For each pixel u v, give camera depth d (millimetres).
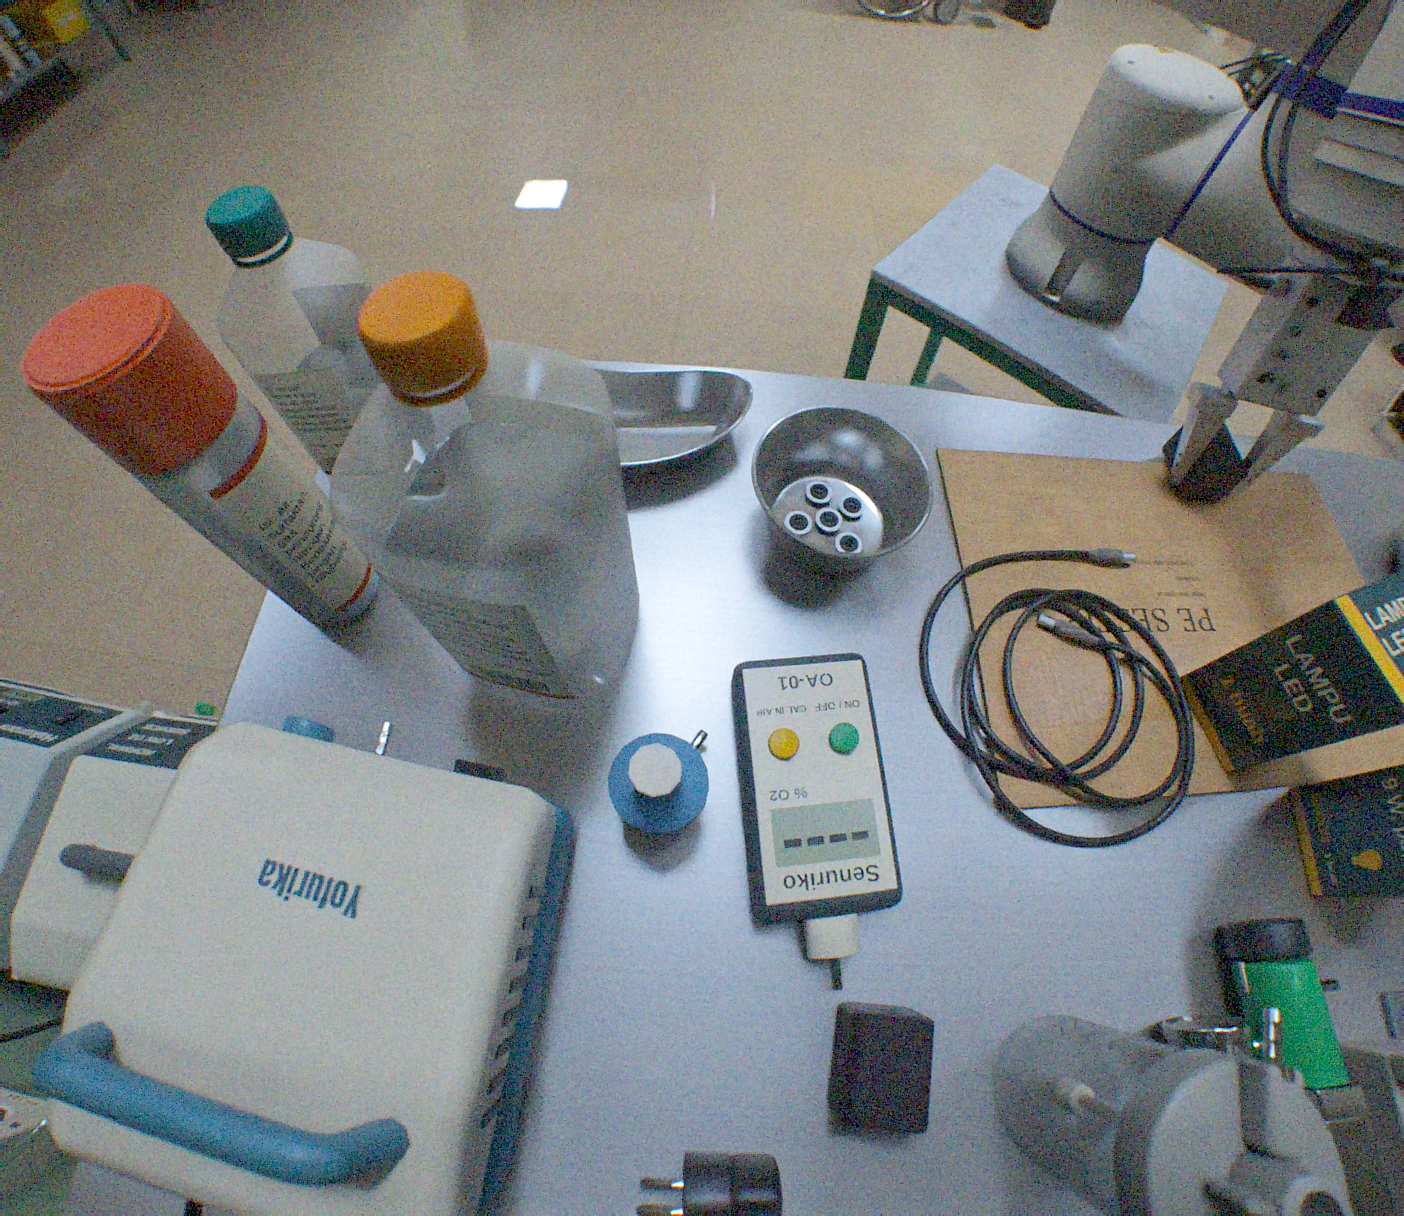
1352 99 245
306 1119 171
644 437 422
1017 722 330
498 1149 216
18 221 2018
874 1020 239
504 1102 224
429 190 2015
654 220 1917
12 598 1262
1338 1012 264
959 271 808
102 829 518
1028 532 392
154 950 190
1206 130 557
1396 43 221
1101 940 285
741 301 1734
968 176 2137
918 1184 237
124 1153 167
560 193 1993
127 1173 168
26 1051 462
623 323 1681
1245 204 561
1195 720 335
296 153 2175
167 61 2708
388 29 2785
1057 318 773
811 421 377
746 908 294
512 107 2314
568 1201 232
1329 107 477
